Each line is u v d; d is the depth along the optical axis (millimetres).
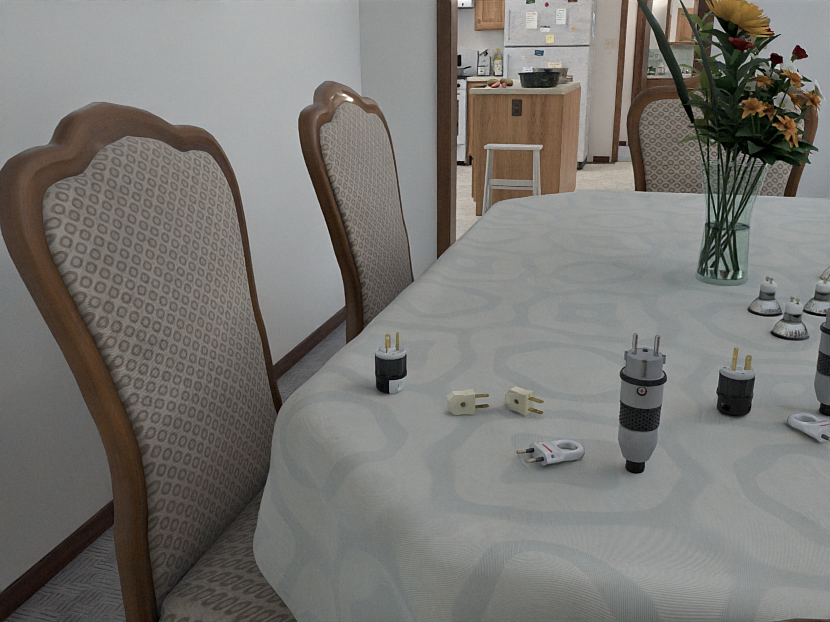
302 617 916
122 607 1731
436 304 1237
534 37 7666
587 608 572
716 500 693
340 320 3520
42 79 1693
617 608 567
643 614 563
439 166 3570
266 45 2668
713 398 896
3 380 1653
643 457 726
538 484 723
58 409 1821
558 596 579
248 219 2641
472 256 1527
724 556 617
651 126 2313
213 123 2380
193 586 1056
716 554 619
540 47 7681
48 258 897
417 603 612
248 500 1266
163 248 1069
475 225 1765
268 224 2787
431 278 1355
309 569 880
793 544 630
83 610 1722
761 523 659
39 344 1746
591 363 1001
